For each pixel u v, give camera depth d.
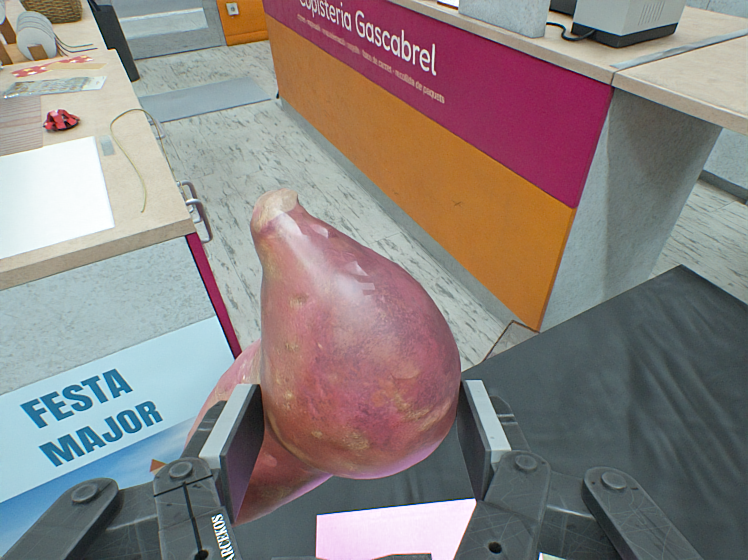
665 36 1.153
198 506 0.099
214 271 1.992
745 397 0.669
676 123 1.226
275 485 0.175
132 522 0.101
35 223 0.701
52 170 0.821
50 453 0.810
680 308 0.799
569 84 1.095
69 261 0.655
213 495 0.102
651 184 1.354
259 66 3.948
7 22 1.485
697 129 1.297
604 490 0.103
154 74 3.847
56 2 1.710
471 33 1.324
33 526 0.094
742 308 0.796
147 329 0.787
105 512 0.099
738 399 0.666
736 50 1.061
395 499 0.572
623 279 1.665
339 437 0.121
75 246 0.658
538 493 0.102
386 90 1.876
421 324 0.119
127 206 0.731
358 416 0.117
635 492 0.103
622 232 1.443
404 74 1.709
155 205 0.732
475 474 0.130
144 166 0.826
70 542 0.090
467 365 1.597
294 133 2.977
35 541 0.091
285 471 0.171
